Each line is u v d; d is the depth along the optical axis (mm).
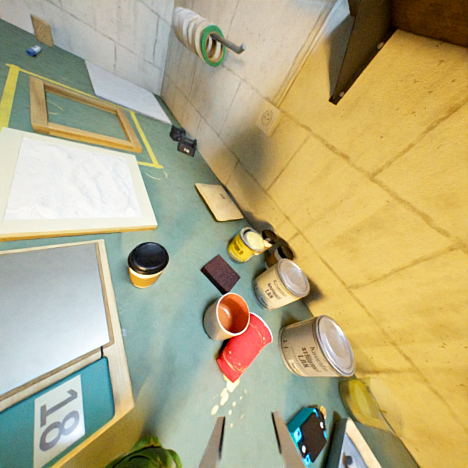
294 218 548
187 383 262
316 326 331
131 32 958
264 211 639
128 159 514
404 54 326
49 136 438
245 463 238
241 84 648
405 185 347
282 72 518
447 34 276
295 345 351
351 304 451
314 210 495
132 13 908
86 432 164
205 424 243
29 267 232
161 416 226
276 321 435
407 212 350
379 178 377
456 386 328
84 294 245
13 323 194
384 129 361
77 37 880
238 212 642
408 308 367
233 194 764
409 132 334
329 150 446
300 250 546
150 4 915
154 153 661
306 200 510
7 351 180
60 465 160
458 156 294
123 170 471
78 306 233
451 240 311
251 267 522
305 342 333
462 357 318
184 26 646
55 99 554
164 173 607
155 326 289
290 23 481
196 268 411
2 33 648
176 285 356
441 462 357
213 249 485
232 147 731
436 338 341
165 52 1094
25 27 787
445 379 338
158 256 273
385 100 354
